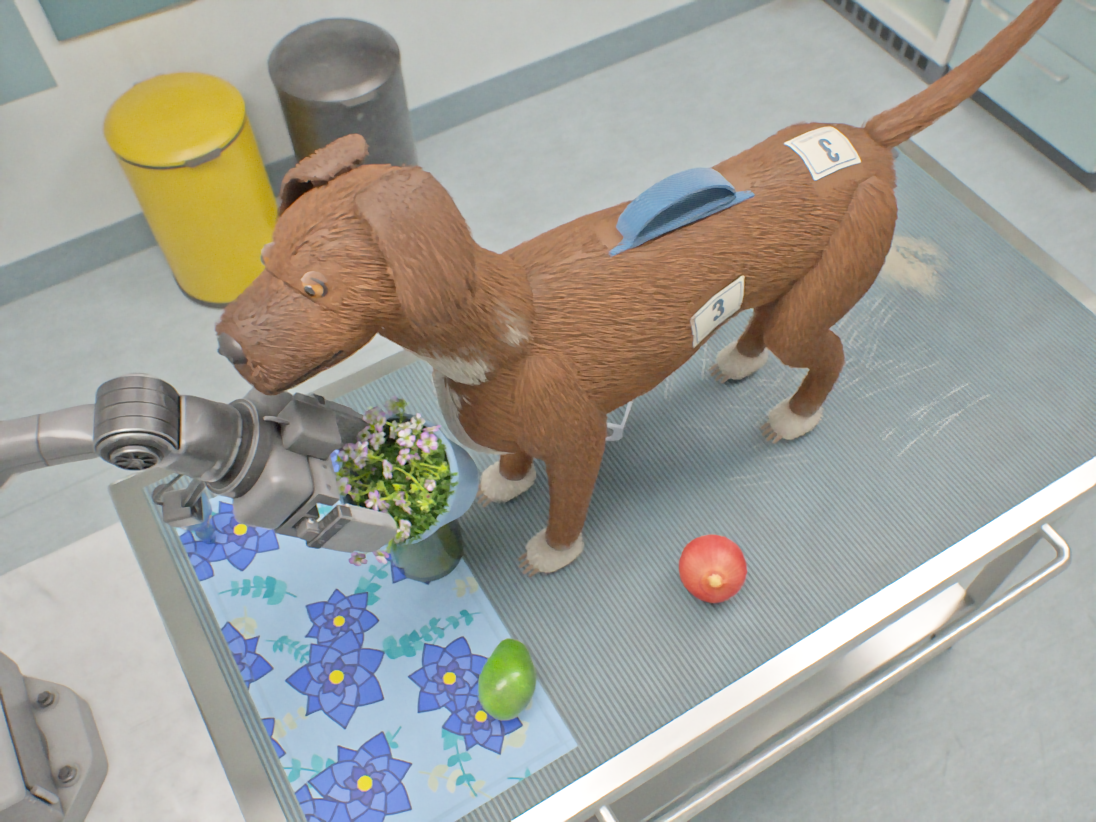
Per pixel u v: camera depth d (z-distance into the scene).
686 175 0.806
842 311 0.976
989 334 1.278
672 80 2.875
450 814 0.959
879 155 0.900
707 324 0.876
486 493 1.135
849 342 1.272
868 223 0.891
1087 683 1.892
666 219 0.821
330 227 0.631
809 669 1.043
